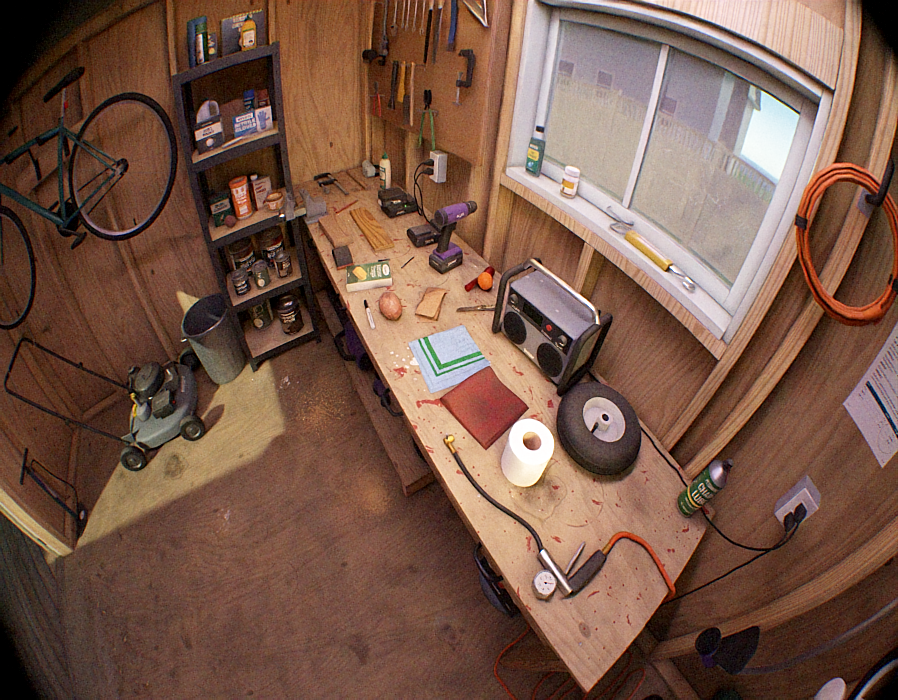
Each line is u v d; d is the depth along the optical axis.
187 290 1.798
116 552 1.066
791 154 0.383
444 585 1.392
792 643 0.509
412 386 0.934
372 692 1.046
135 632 0.850
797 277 0.464
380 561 1.430
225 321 1.746
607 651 0.535
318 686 1.018
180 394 1.640
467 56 0.920
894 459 0.248
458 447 0.830
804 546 0.516
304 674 1.038
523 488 0.774
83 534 1.014
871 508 0.308
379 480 1.689
